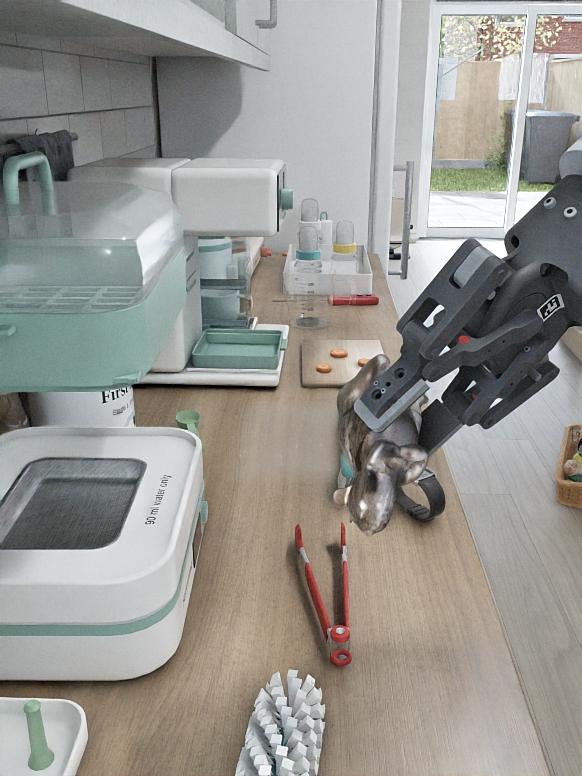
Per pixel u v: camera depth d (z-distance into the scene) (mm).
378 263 1976
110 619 549
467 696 567
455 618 651
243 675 587
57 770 500
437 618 651
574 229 371
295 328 1438
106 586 538
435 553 742
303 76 1980
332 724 542
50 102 1236
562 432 3118
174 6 682
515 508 2552
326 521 796
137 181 1030
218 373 1143
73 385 487
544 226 380
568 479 2616
